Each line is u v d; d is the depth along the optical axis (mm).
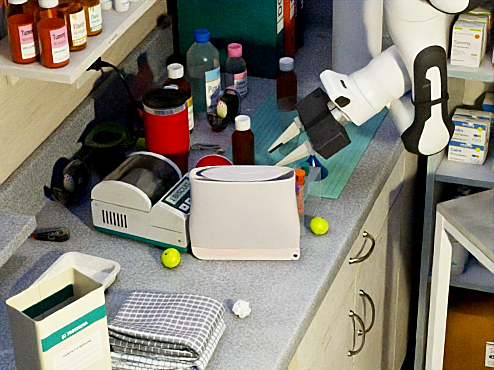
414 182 3092
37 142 2583
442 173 2992
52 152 2603
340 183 2601
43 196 2601
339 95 2400
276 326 2231
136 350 2127
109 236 2491
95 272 2386
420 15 2250
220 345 2195
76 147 2702
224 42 2995
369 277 2807
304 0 3186
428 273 3161
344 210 2522
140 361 2130
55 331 1982
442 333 2656
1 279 2391
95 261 2379
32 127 2552
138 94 2953
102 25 2376
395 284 3101
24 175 2509
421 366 3319
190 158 2720
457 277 3145
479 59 2824
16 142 2502
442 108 2389
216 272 2373
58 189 2552
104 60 2805
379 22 2879
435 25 2281
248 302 2249
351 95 2419
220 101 2796
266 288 2324
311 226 2442
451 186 3248
